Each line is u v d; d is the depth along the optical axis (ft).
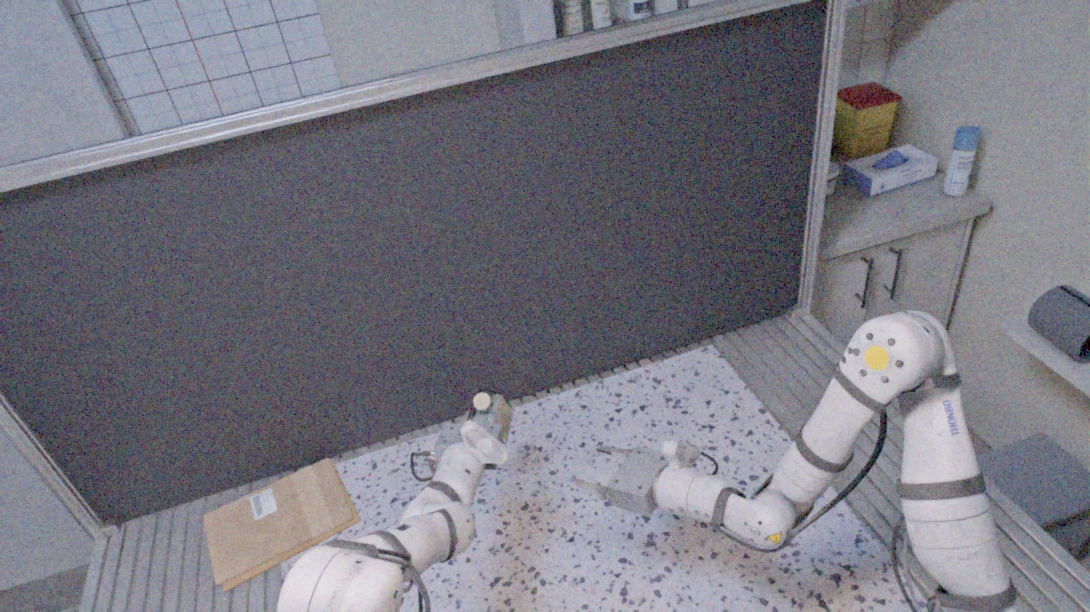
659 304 5.896
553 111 4.711
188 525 5.422
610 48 4.595
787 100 5.202
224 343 4.909
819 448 3.071
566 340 5.807
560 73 4.586
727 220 5.634
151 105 5.831
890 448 5.095
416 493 5.327
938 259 6.988
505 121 4.649
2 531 7.010
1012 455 6.495
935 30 6.862
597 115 4.820
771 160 5.448
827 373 5.757
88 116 5.253
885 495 4.811
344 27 5.935
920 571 4.346
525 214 5.065
